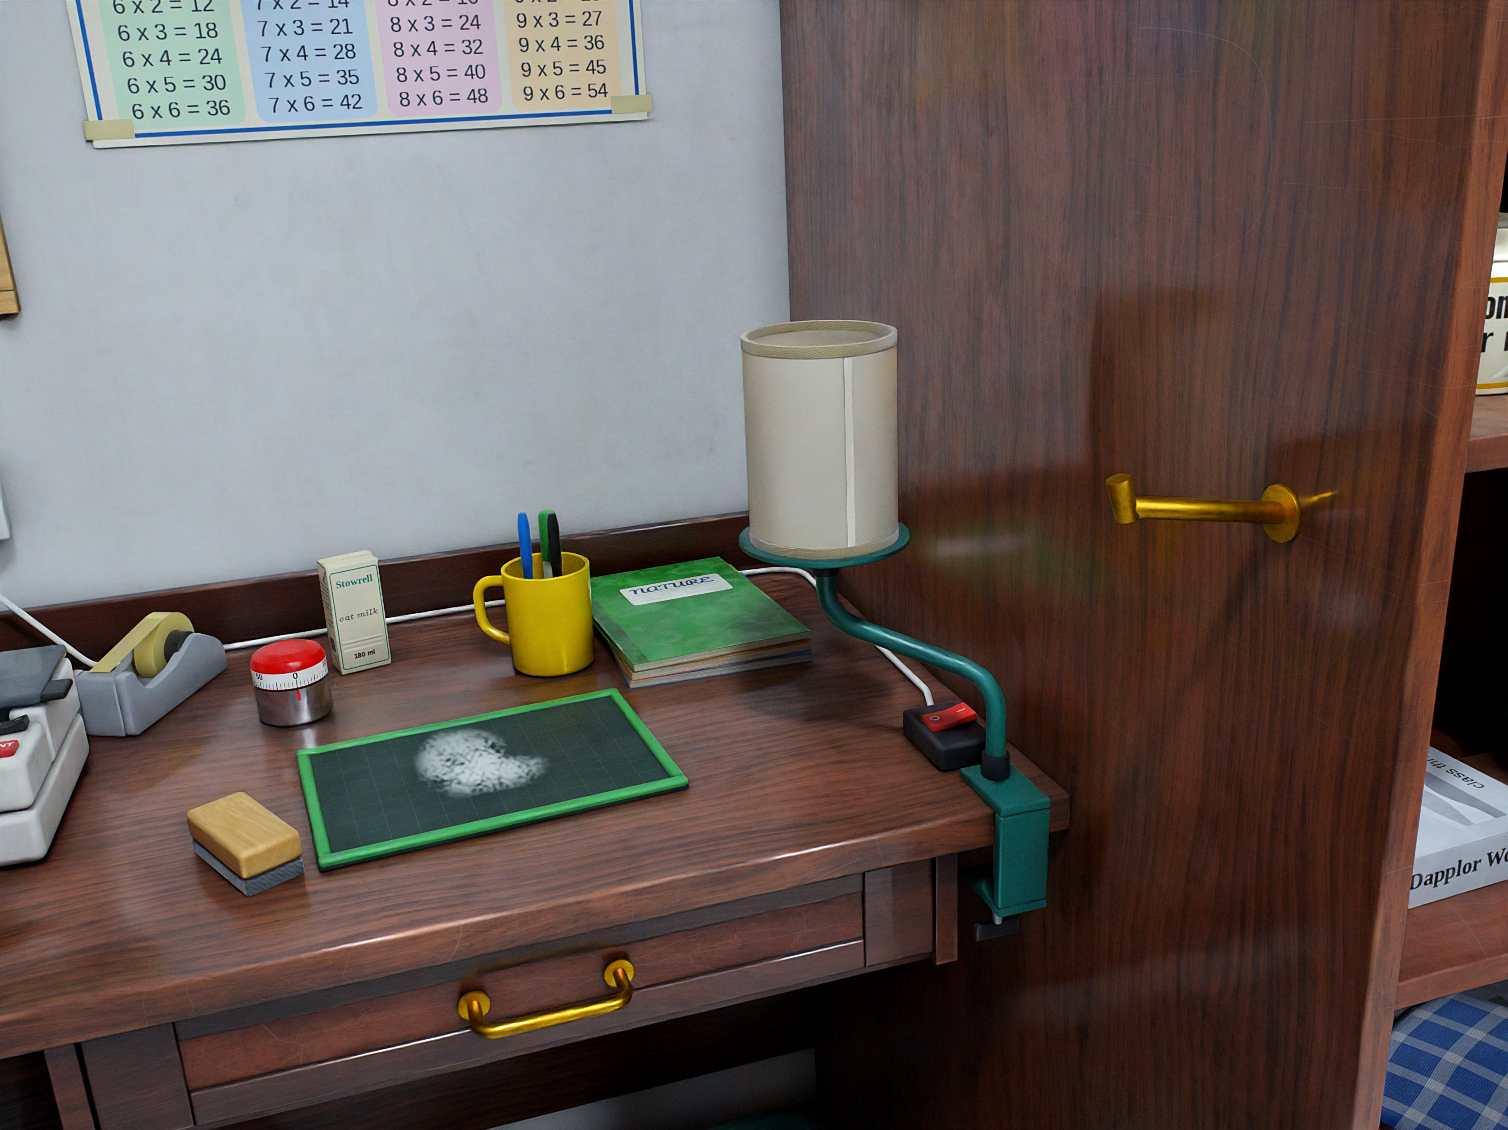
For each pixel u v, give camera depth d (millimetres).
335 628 1266
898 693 1193
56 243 1236
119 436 1301
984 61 986
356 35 1257
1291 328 717
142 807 1057
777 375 947
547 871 945
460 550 1426
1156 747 897
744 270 1438
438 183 1320
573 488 1452
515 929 906
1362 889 726
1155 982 940
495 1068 1616
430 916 899
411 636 1368
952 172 1058
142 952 875
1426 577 657
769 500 985
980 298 1044
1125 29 819
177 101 1229
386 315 1342
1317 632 731
